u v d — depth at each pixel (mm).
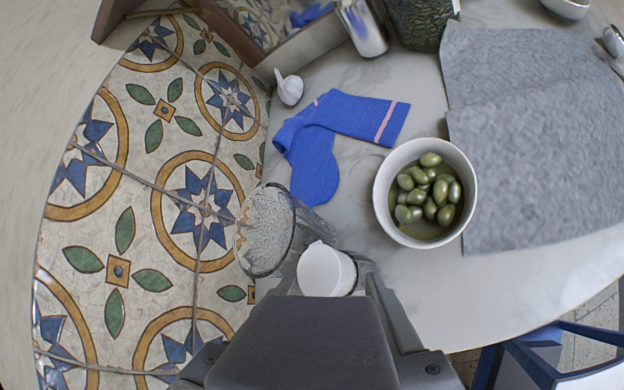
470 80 211
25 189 66
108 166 162
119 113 178
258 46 403
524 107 150
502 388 331
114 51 167
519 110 154
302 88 383
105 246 143
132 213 180
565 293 88
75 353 74
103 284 130
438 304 167
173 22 259
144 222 190
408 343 69
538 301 106
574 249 93
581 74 100
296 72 453
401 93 273
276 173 363
